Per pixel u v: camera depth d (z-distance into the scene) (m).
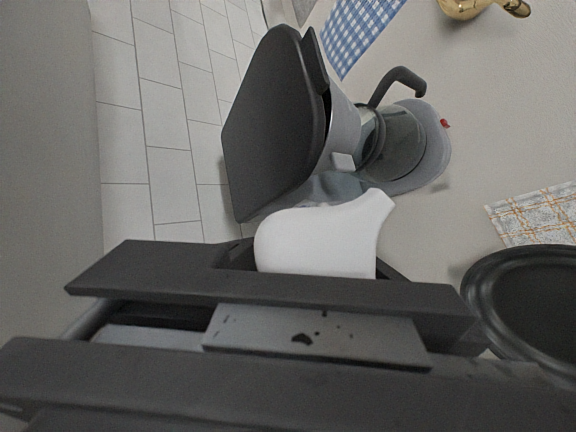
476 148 0.321
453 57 0.336
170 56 0.426
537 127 0.271
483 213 0.320
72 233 0.182
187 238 0.346
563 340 0.263
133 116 0.352
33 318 0.118
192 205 0.366
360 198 0.057
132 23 0.398
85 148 0.245
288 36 0.175
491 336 0.305
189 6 0.493
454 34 0.333
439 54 0.351
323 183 0.382
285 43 0.180
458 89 0.334
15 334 0.103
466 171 0.333
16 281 0.107
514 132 0.287
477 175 0.323
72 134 0.207
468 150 0.329
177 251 0.051
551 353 0.272
